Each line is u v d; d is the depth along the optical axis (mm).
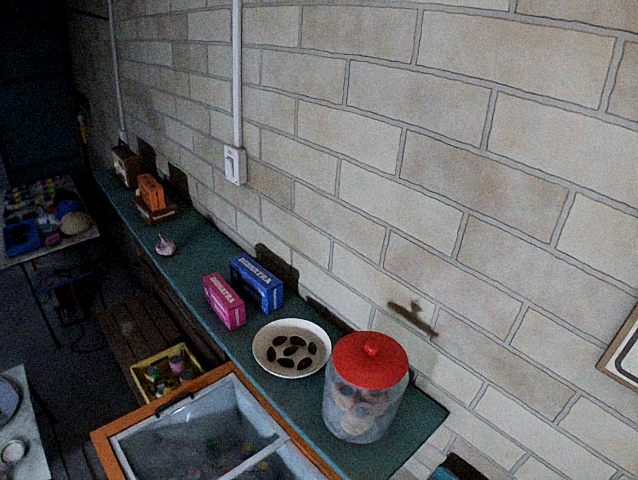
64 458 1494
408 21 456
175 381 1515
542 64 353
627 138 312
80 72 2337
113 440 887
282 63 674
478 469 616
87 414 1733
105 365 2036
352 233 682
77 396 1816
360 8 504
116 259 2974
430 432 591
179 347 1561
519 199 428
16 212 2127
